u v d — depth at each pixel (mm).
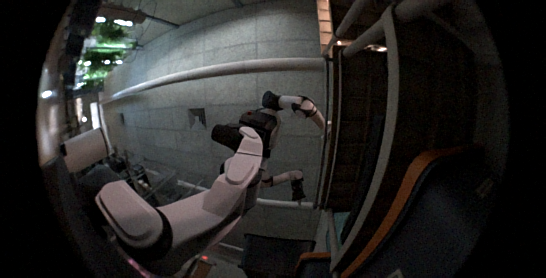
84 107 3373
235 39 2561
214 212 288
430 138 208
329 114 2612
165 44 2844
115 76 3618
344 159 696
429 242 74
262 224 3660
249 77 2709
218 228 327
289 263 883
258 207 3486
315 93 2568
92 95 3962
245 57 2624
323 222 2760
